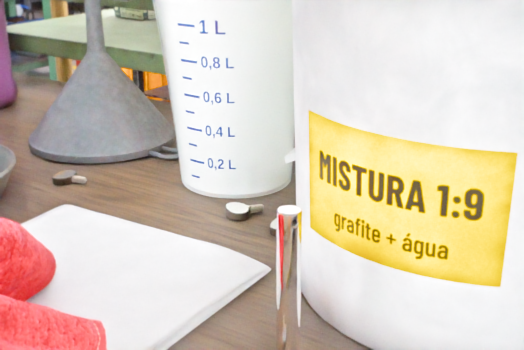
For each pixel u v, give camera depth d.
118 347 0.397
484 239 0.354
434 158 0.348
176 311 0.431
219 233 0.550
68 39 0.998
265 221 0.570
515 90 0.326
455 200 0.351
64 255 0.494
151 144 0.709
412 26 0.333
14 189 0.632
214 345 0.414
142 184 0.642
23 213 0.585
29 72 5.098
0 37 0.840
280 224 0.361
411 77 0.341
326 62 0.377
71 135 0.692
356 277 0.400
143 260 0.488
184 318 0.426
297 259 0.367
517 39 0.318
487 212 0.349
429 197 0.356
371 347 0.408
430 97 0.340
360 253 0.392
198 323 0.432
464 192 0.348
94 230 0.531
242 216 0.570
